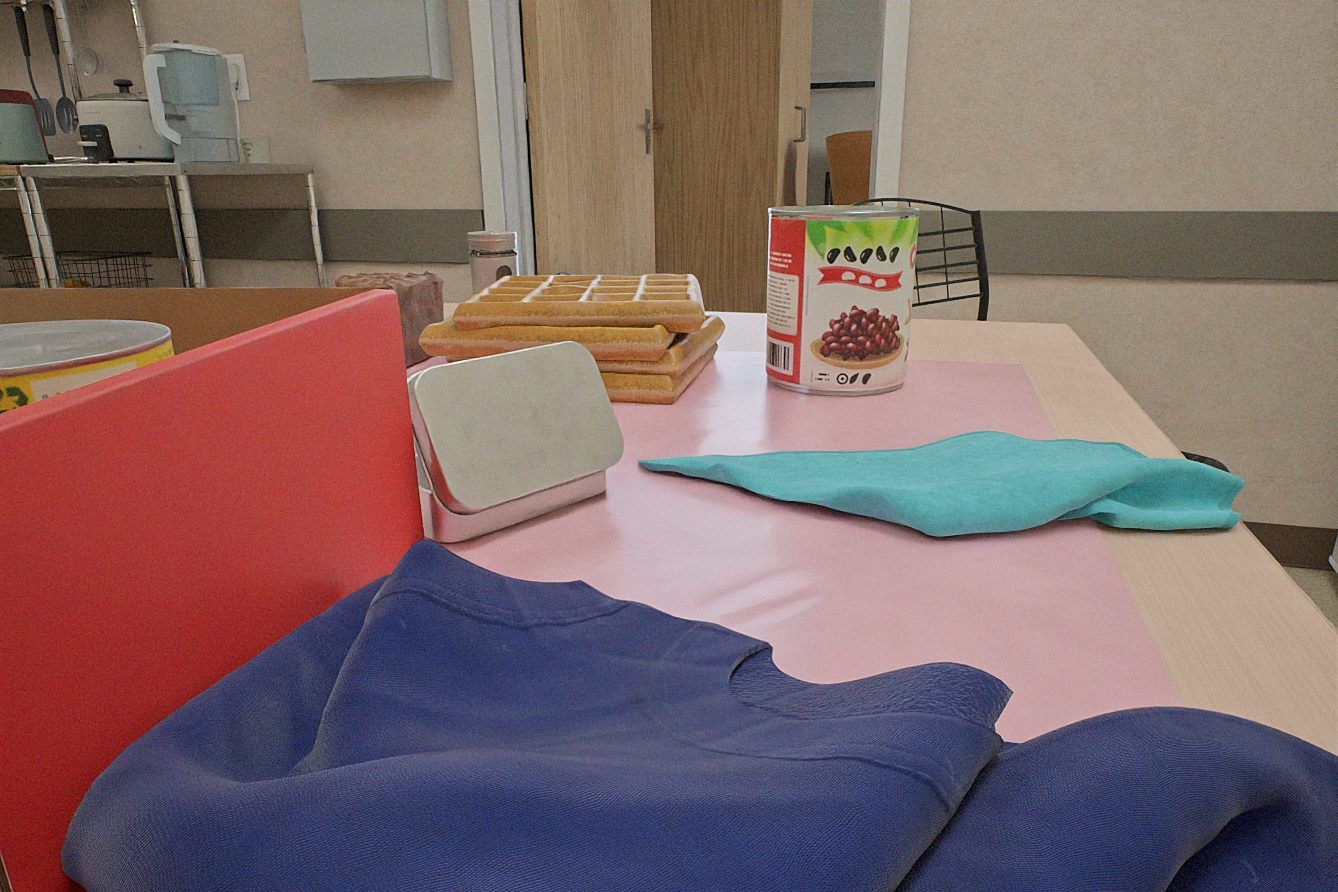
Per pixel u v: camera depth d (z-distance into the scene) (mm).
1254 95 1700
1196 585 310
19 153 2020
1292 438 1868
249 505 221
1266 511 1927
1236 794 167
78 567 163
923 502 347
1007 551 338
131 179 2454
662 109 3218
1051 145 1819
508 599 269
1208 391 1883
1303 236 1737
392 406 314
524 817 140
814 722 191
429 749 195
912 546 343
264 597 228
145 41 2269
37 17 2374
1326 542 1910
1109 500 358
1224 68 1699
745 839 139
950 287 1959
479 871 129
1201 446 1921
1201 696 246
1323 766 188
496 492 345
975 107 1835
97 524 168
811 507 383
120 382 175
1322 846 174
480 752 161
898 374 581
